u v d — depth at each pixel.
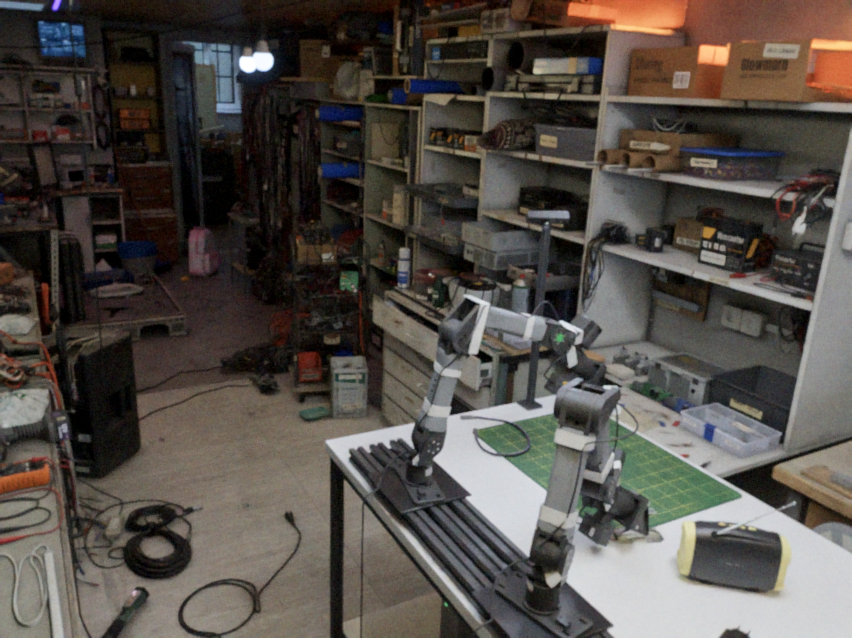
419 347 3.444
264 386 4.398
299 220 5.531
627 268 3.037
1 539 1.591
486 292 3.307
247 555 2.876
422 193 3.811
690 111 2.873
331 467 2.019
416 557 1.557
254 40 6.336
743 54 2.134
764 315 2.668
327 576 2.773
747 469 2.145
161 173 7.035
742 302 2.769
